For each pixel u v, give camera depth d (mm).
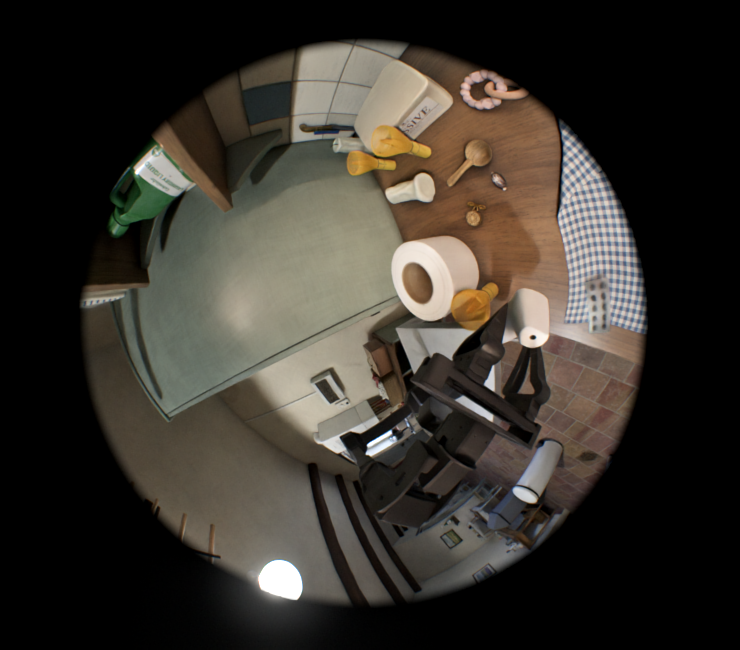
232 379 255
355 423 1324
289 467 1164
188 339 183
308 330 310
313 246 273
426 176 153
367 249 319
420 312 267
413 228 286
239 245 207
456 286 176
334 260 298
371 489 81
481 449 55
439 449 77
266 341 276
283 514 416
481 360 74
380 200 298
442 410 147
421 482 59
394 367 1244
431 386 76
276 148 146
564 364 285
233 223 185
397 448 2258
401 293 298
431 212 218
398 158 176
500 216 109
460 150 79
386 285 358
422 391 462
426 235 266
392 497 53
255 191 180
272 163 165
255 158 109
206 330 208
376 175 261
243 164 103
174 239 105
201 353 206
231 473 424
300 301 290
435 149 107
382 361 1208
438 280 189
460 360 96
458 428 79
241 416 1056
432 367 82
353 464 1951
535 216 59
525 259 106
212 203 136
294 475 1104
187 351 183
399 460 2637
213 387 232
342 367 1406
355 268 319
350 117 111
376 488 79
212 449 440
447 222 202
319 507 809
